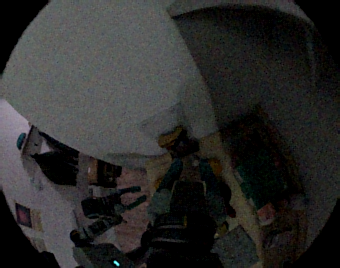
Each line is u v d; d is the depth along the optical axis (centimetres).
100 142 31.6
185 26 11.7
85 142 29.1
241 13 7.7
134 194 141.2
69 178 95.5
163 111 27.9
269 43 12.7
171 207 7.6
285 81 16.0
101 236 84.4
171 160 48.9
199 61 18.4
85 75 13.6
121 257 22.2
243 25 10.4
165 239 5.4
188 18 10.3
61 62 8.6
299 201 9.7
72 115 19.1
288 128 21.7
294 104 15.8
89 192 115.7
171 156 50.4
